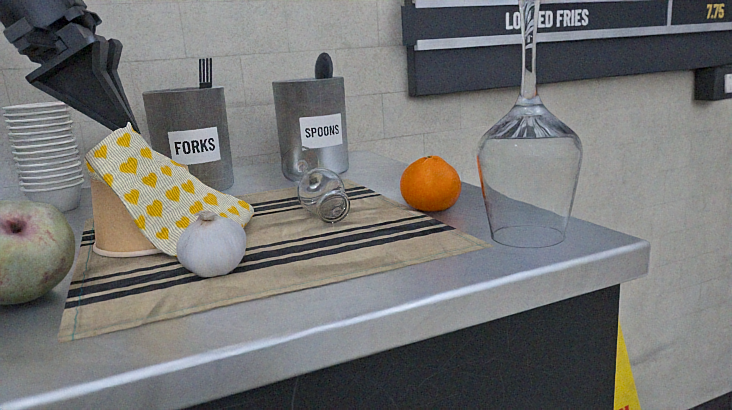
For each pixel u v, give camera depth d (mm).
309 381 353
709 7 1123
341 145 736
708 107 1247
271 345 314
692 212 1299
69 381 283
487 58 947
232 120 836
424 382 390
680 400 1432
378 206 566
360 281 384
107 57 456
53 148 614
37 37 380
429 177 518
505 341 412
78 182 640
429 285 369
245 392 336
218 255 388
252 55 829
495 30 935
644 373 1351
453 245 439
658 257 1284
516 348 418
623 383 950
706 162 1282
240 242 400
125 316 351
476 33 922
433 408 398
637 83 1147
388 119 939
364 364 367
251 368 312
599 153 1145
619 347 952
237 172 800
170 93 634
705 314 1399
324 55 767
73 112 751
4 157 730
